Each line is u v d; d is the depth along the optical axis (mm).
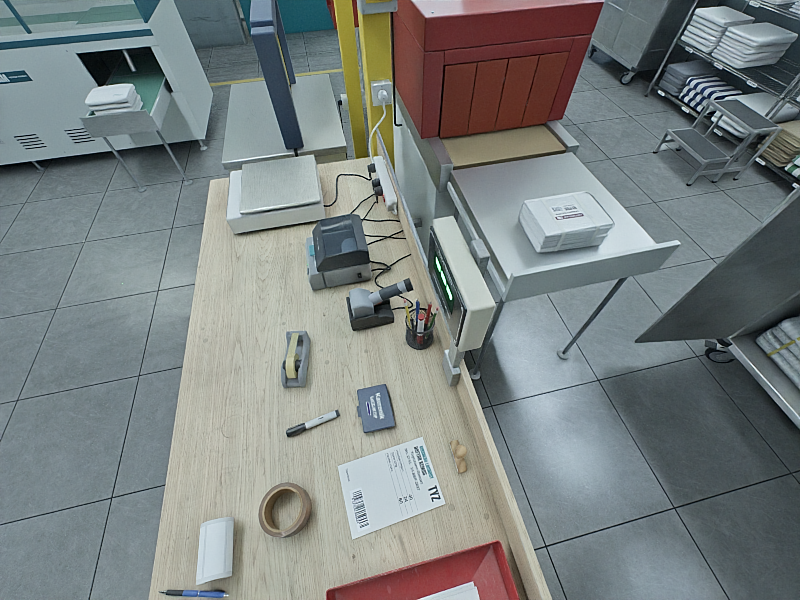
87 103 2263
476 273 527
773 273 1305
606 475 1565
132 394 1819
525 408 1746
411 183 2143
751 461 1590
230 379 951
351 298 977
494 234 1272
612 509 1489
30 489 1566
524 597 678
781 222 1086
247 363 978
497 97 1528
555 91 1567
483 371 1866
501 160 1542
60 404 1794
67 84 2572
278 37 1913
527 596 676
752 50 2722
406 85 1683
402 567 657
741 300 1449
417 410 894
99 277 2292
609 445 1639
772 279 1336
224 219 1333
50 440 1690
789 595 1318
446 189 1602
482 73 1433
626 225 1290
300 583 695
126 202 2740
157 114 2467
